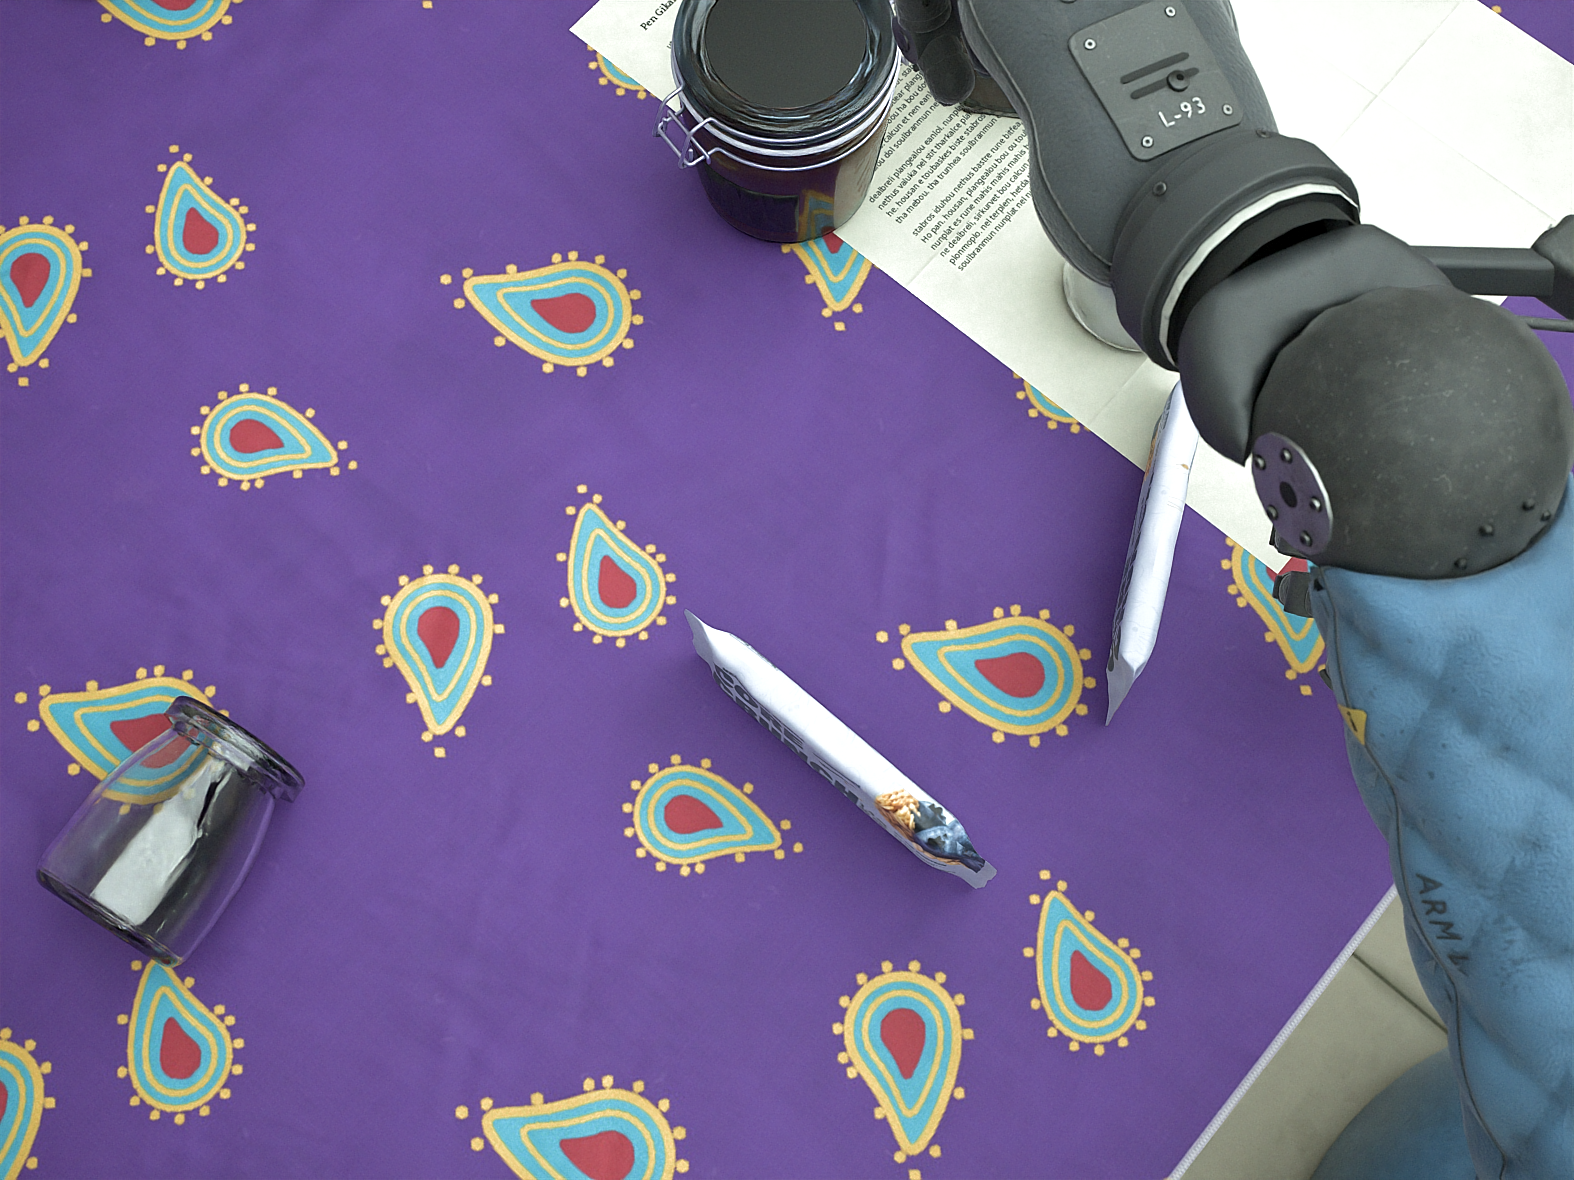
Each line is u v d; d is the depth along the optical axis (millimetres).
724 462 832
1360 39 896
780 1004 761
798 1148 744
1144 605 755
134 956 768
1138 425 837
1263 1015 759
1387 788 453
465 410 840
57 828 784
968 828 782
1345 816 783
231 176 876
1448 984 465
